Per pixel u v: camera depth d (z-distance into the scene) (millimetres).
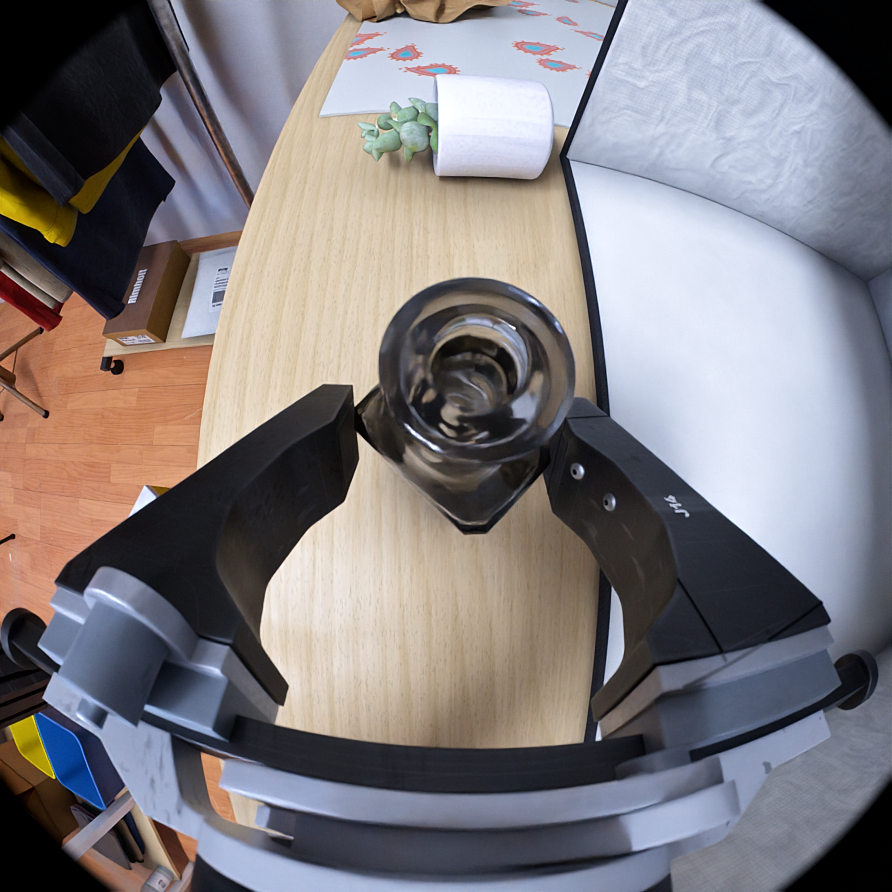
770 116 134
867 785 65
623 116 184
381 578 195
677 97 153
